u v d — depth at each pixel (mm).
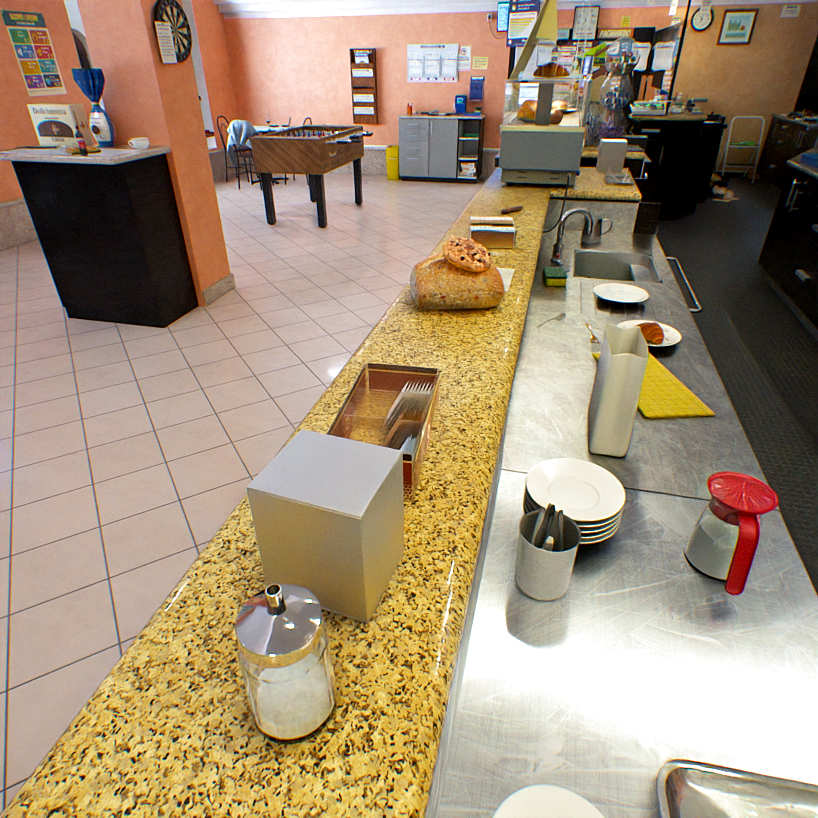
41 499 2338
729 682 639
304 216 6636
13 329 3847
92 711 454
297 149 5725
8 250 5497
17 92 5442
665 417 1112
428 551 600
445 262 1156
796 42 6940
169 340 3676
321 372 3281
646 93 7590
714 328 3438
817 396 2736
